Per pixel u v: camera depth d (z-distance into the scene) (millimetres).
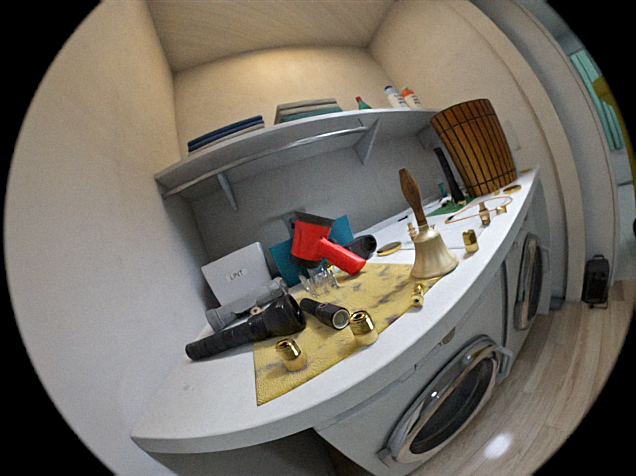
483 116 430
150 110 415
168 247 415
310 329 244
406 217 819
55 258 61
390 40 938
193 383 165
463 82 721
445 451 288
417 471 253
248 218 824
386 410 243
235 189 815
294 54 966
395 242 477
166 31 376
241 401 127
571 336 265
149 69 363
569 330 300
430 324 151
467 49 543
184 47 564
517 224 238
